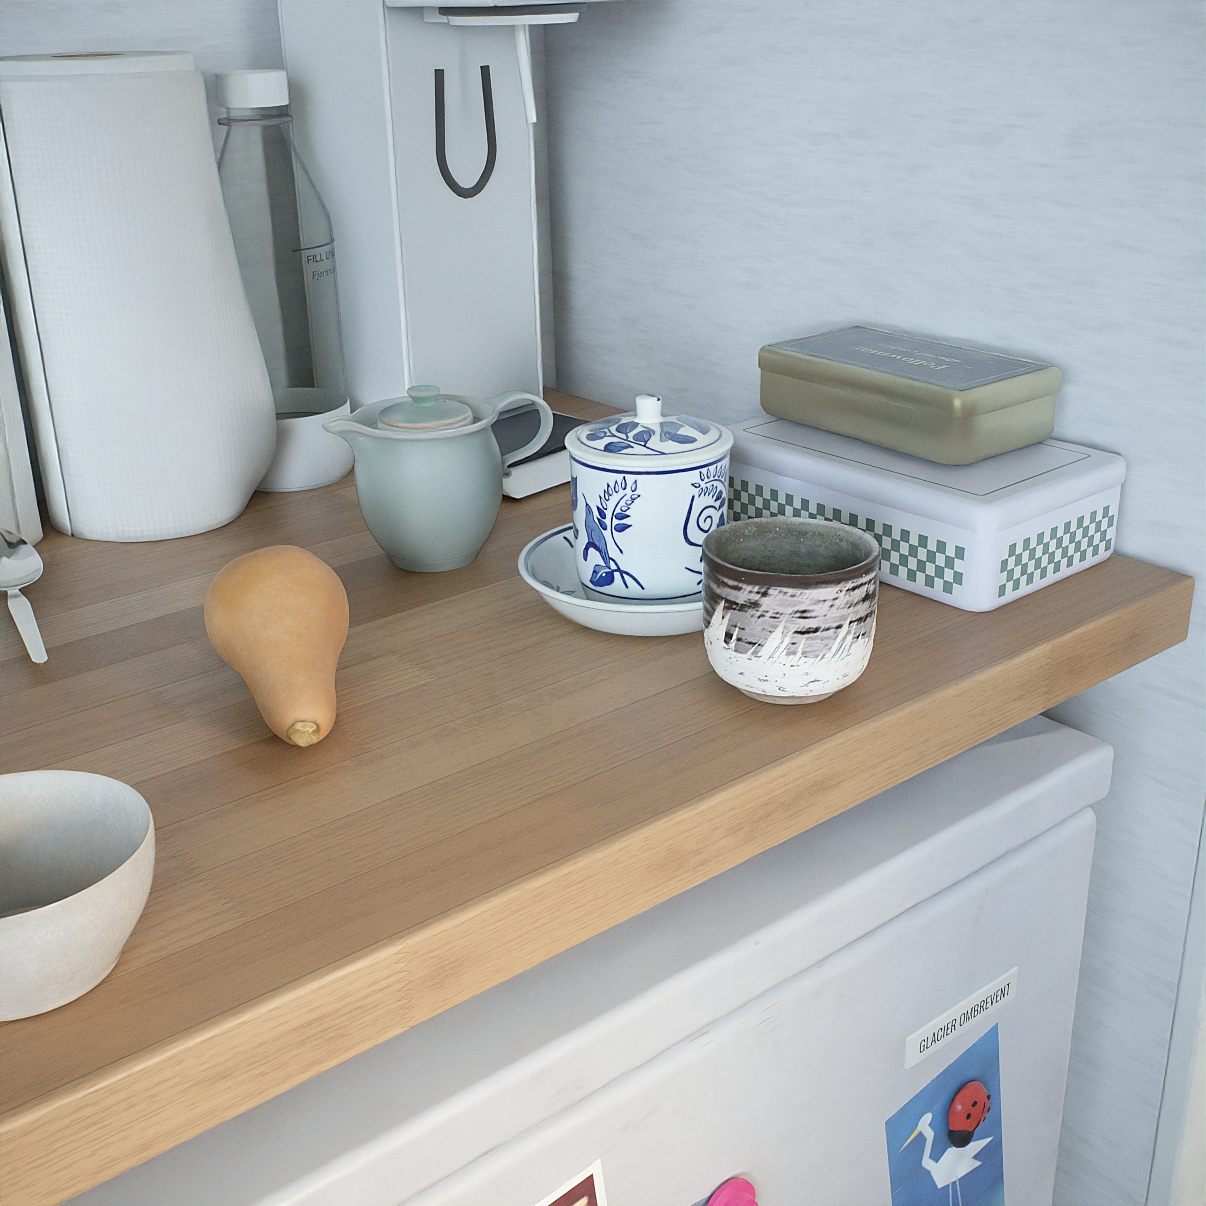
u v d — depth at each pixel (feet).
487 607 2.698
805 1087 2.305
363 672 2.457
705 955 2.069
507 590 2.770
